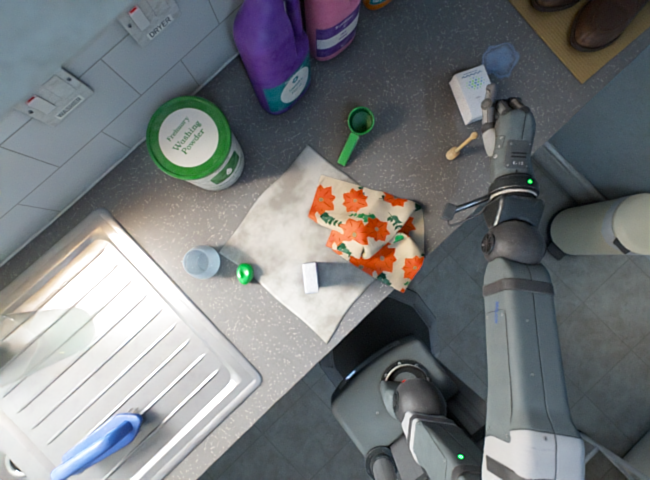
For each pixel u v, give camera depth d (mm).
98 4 121
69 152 548
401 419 657
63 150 537
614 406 1557
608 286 1577
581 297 1573
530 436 315
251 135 656
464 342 1556
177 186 650
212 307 643
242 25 439
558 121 667
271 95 573
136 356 641
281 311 645
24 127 463
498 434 347
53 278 644
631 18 636
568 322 1567
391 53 666
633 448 1540
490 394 376
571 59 669
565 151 1442
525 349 352
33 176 535
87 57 450
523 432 319
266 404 638
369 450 783
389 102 663
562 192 1589
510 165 433
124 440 598
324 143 658
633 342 1569
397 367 778
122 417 600
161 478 626
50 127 490
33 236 638
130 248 642
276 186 652
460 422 703
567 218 1466
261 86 546
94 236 643
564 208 1586
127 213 646
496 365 376
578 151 1392
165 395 639
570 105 668
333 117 660
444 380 792
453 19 671
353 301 646
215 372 641
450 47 669
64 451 633
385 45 667
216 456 633
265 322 644
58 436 634
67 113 478
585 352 1564
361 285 648
